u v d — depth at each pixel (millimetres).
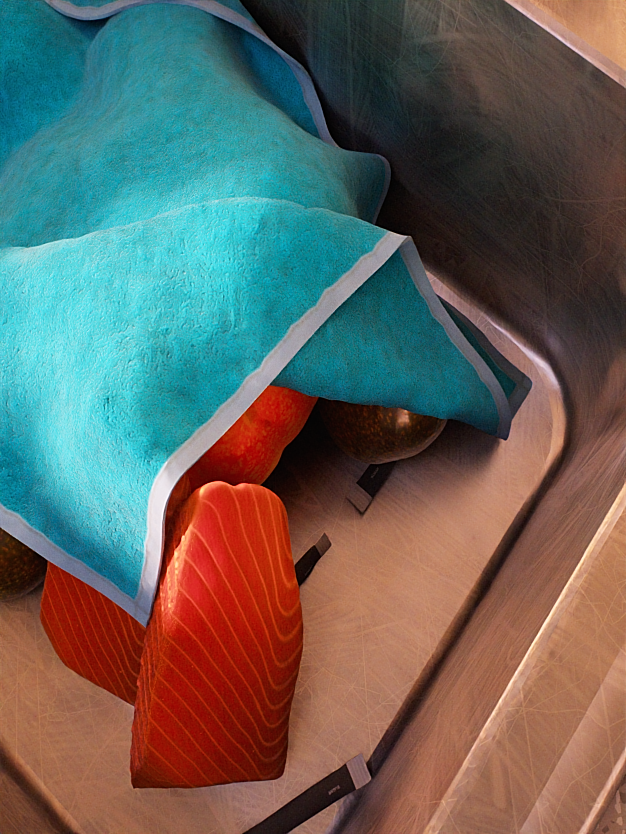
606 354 406
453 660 392
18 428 358
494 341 470
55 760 419
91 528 343
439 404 381
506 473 449
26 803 399
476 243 444
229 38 439
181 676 344
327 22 412
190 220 350
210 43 418
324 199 366
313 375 348
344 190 384
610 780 244
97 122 420
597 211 366
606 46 315
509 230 417
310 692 422
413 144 426
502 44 342
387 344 372
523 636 278
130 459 316
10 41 443
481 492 446
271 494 315
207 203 350
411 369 375
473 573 435
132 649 371
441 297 466
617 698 250
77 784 415
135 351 329
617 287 383
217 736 359
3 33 442
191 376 329
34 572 385
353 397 361
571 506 342
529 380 460
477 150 395
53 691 428
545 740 249
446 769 268
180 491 346
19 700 427
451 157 412
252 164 360
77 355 339
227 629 334
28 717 425
